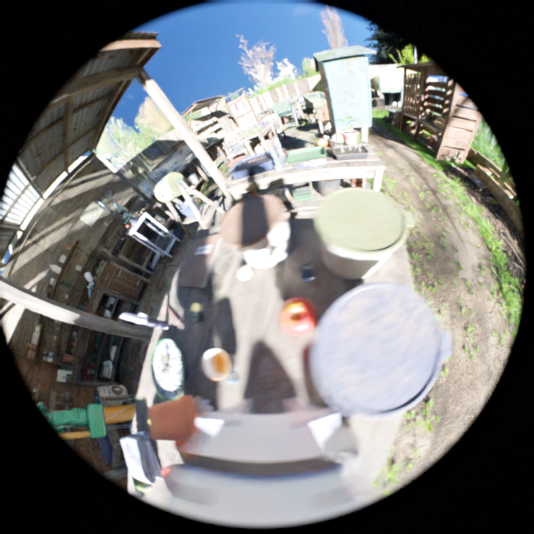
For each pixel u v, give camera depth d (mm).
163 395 259
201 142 3496
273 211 263
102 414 369
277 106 3143
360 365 100
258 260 313
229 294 358
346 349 115
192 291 424
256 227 260
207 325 338
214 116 3560
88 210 1371
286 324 214
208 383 254
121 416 498
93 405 364
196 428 145
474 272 391
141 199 2311
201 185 3711
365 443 87
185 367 297
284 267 330
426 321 84
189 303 404
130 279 1874
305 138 2668
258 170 976
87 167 1142
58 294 952
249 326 293
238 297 342
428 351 69
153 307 1799
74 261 1238
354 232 172
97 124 688
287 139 3070
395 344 92
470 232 473
